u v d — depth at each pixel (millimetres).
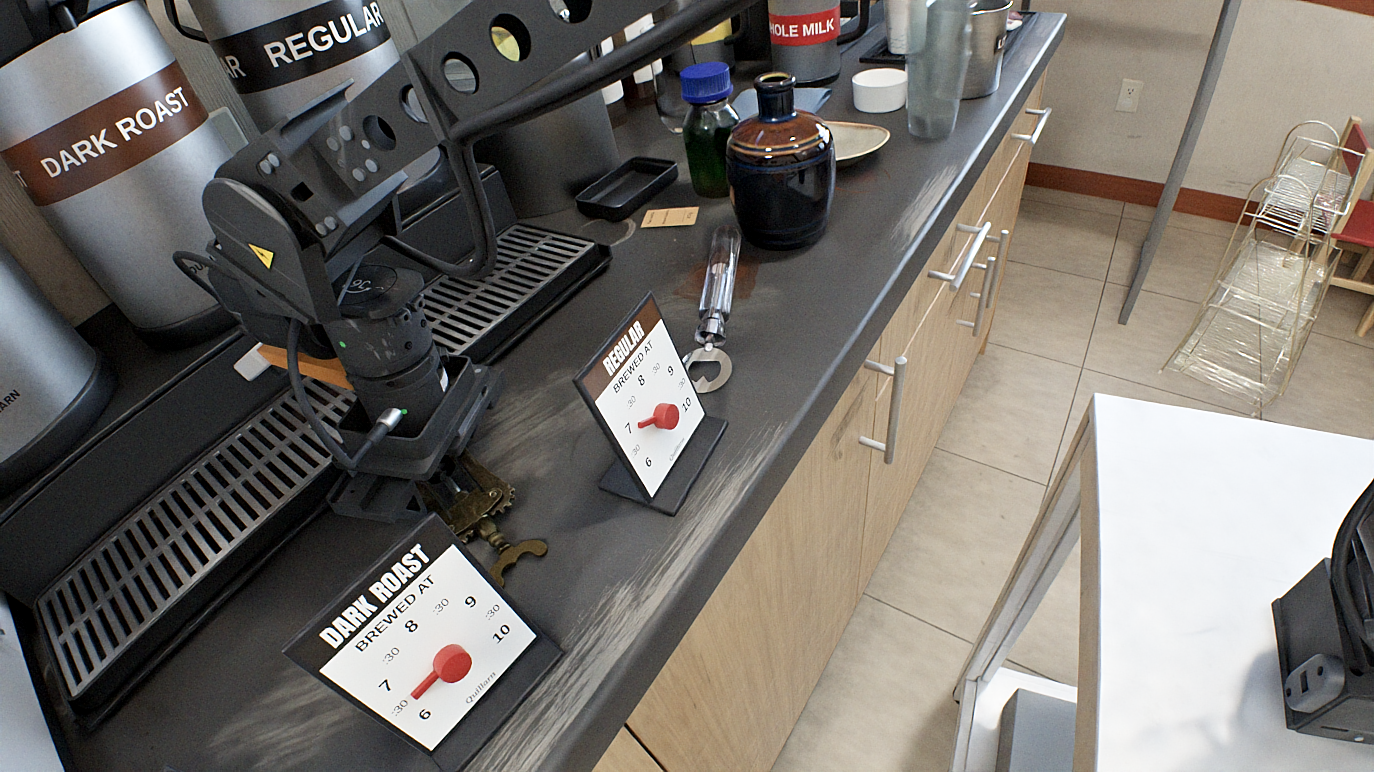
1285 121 1703
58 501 397
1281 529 419
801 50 905
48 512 392
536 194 743
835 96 910
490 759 310
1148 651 380
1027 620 791
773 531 555
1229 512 438
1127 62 1881
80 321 540
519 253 635
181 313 463
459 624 308
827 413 505
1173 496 457
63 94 342
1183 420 507
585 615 364
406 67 207
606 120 769
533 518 423
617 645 348
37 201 382
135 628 361
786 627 721
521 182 731
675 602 366
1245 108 1754
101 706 342
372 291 332
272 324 342
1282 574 395
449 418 397
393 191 286
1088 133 2102
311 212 258
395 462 372
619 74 181
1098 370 1607
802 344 511
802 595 736
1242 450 474
